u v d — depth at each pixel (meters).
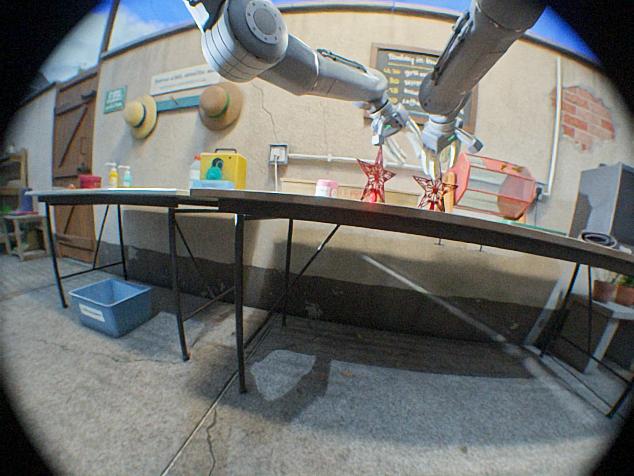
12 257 1.465
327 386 0.814
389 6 0.836
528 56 0.790
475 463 0.491
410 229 0.478
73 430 0.401
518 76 0.838
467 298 1.190
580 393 0.708
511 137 0.937
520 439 0.546
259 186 1.222
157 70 1.121
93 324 0.851
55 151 1.441
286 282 1.161
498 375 0.904
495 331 1.208
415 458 0.528
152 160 1.287
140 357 0.781
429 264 1.180
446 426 0.638
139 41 1.051
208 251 1.379
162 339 0.933
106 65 1.151
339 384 0.833
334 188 0.733
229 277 1.400
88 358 0.683
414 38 0.889
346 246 1.230
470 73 0.237
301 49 0.257
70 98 1.280
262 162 1.186
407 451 0.552
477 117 0.947
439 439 0.589
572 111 0.815
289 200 0.457
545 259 1.053
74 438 0.381
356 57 0.966
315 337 1.158
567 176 0.917
